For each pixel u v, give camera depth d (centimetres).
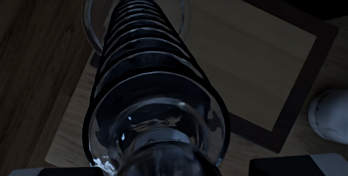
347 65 49.9
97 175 6.1
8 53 134.6
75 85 135.1
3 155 135.1
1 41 134.5
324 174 5.5
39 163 135.4
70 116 49.5
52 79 135.0
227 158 49.9
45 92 135.0
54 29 134.7
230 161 49.9
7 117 134.9
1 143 135.1
